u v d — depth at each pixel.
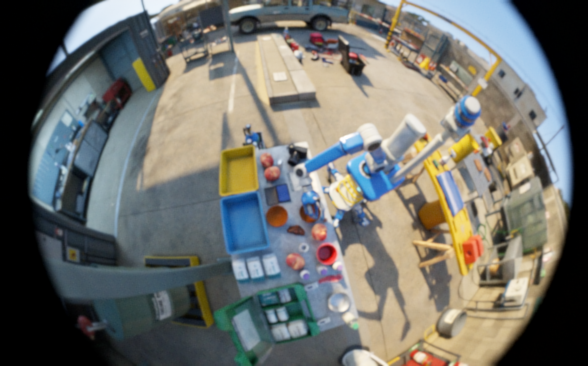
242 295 0.644
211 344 0.817
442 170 1.216
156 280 0.382
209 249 1.355
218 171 1.756
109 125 2.137
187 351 0.660
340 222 1.588
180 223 1.430
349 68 2.844
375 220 1.611
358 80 2.905
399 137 0.750
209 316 0.963
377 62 3.673
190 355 0.635
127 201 1.410
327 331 1.043
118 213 1.292
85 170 1.101
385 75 3.266
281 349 0.912
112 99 2.078
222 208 0.772
